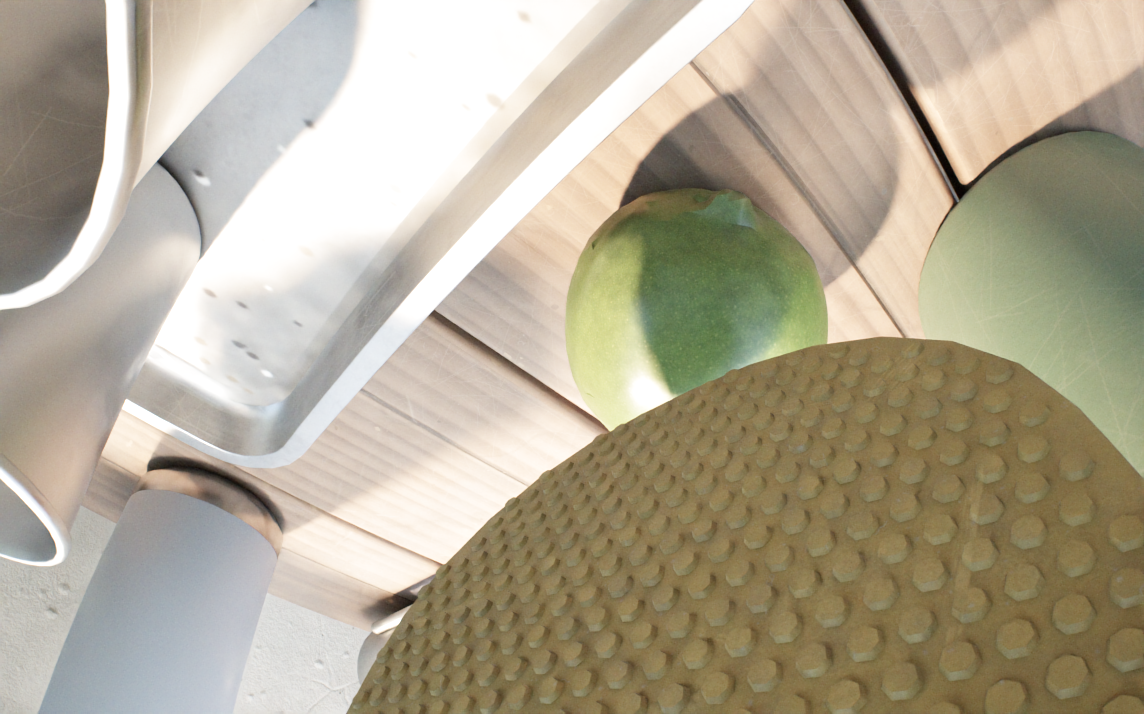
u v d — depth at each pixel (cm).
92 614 17.9
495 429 21.9
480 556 8.9
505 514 9.9
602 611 6.1
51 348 9.0
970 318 13.3
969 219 13.9
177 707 17.5
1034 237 11.6
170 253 13.2
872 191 14.8
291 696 39.6
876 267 16.6
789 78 12.7
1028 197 12.3
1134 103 12.1
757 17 11.7
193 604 20.1
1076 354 9.7
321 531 28.1
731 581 5.4
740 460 7.2
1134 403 8.2
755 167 14.4
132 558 19.8
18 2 6.1
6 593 27.2
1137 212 9.7
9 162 5.8
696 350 11.4
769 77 12.7
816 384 7.5
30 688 25.6
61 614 29.6
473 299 17.5
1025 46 11.6
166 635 18.6
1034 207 12.0
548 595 7.1
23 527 10.6
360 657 32.9
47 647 27.8
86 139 6.7
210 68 5.1
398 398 20.7
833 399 7.0
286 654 41.2
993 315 12.3
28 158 6.1
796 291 11.5
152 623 18.5
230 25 5.1
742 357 11.3
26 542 10.4
